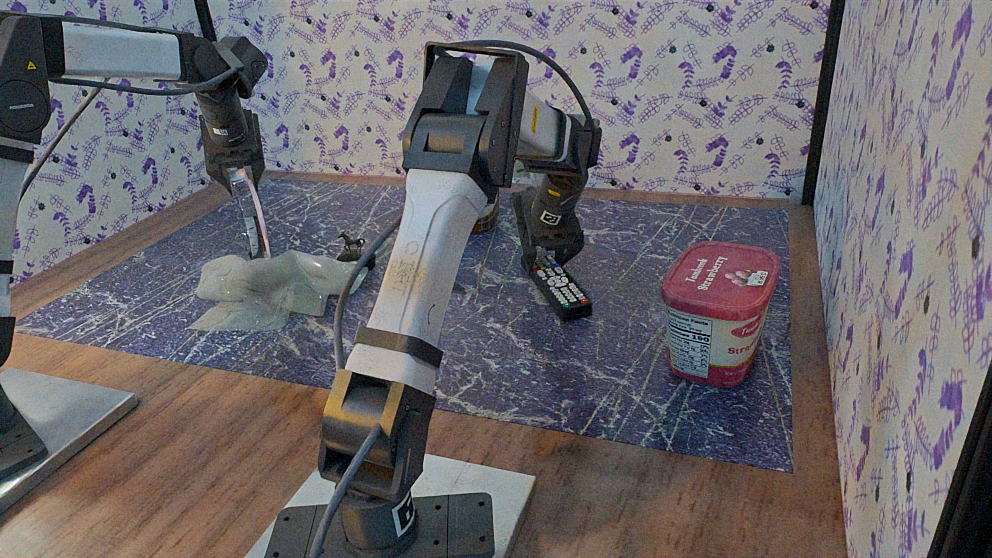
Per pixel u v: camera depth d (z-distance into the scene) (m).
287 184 1.555
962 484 0.277
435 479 0.677
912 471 0.418
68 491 0.728
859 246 0.696
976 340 0.333
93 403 0.833
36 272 1.217
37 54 0.732
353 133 1.524
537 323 0.951
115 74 0.835
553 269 1.044
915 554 0.394
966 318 0.351
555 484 0.684
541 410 0.785
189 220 1.405
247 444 0.773
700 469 0.687
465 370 0.865
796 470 0.676
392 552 0.583
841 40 1.066
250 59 1.004
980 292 0.335
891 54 0.636
